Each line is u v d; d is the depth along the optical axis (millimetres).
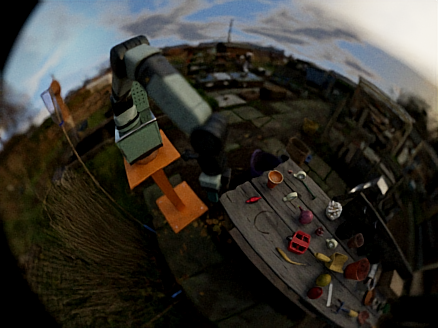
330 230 480
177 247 893
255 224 503
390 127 3443
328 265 311
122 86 207
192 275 709
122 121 369
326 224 507
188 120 212
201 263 832
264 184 663
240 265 882
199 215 1199
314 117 3499
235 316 398
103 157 1248
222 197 581
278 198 611
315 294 198
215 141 229
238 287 689
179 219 1112
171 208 1176
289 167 772
